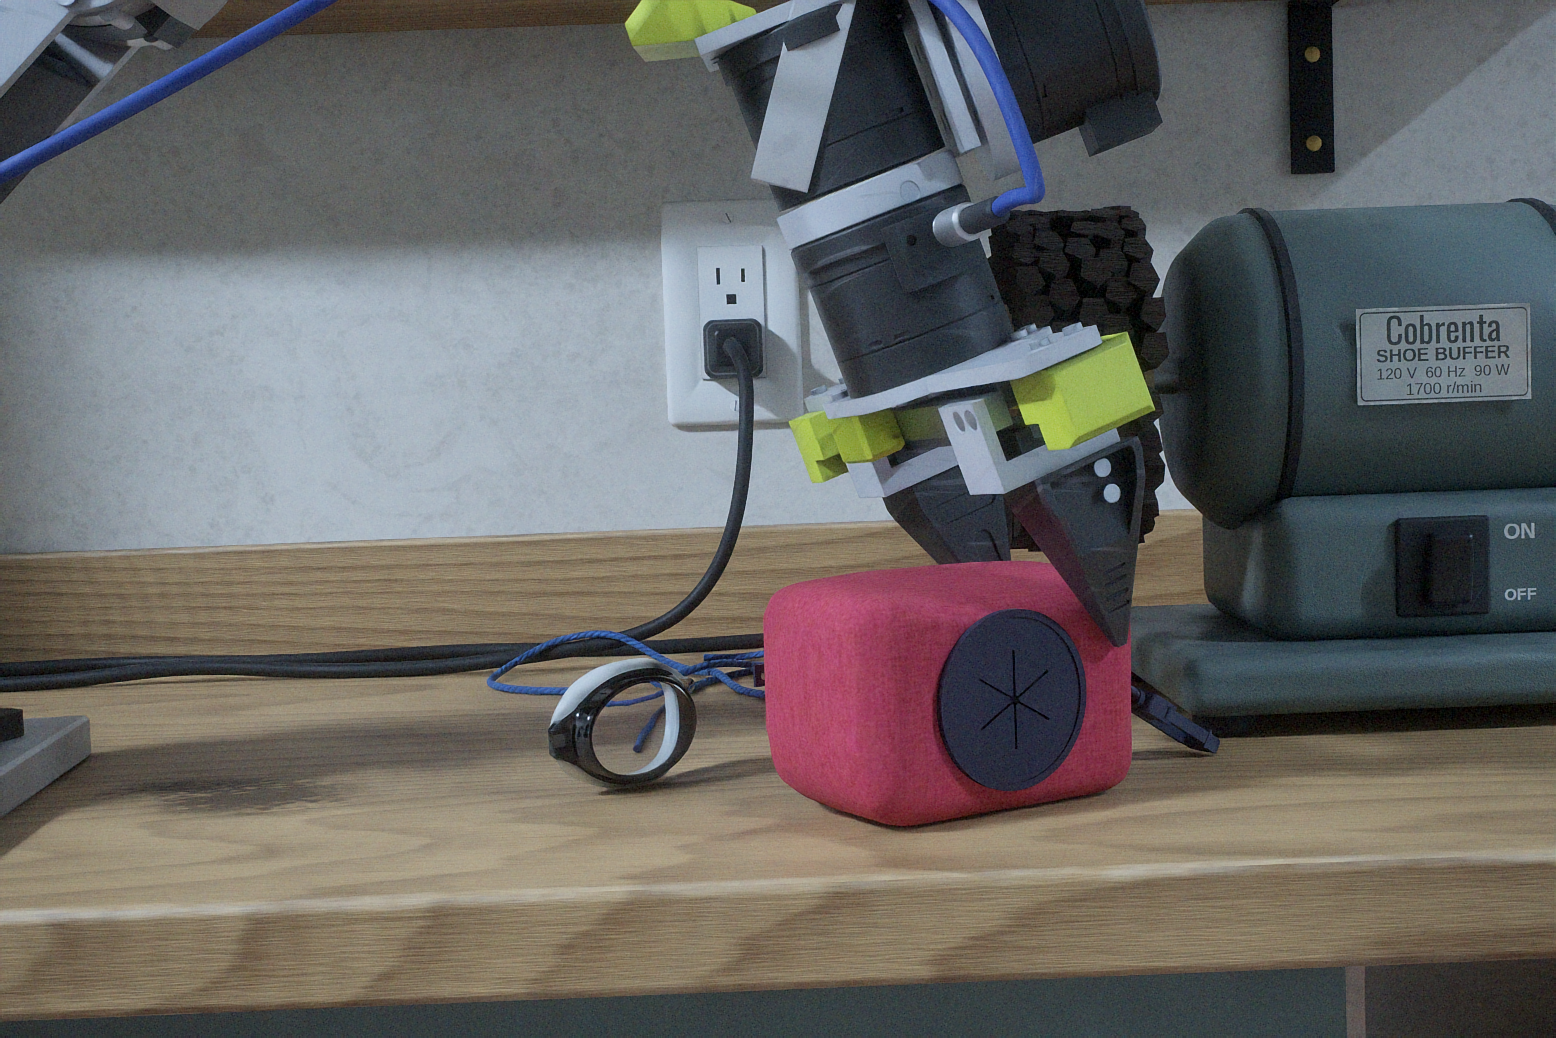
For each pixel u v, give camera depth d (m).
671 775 0.643
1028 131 0.566
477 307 0.986
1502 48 0.985
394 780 0.653
